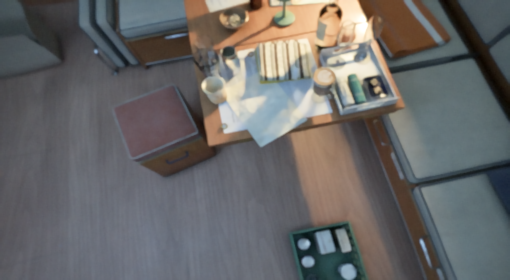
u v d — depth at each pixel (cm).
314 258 159.4
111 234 168.8
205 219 169.8
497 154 131.3
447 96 142.3
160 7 169.3
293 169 178.3
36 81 208.8
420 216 131.8
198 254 163.2
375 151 180.4
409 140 134.8
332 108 112.6
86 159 185.9
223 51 112.6
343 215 167.6
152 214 172.0
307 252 160.6
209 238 166.0
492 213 122.2
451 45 152.8
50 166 185.1
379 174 175.3
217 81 110.9
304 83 117.0
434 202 125.2
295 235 164.0
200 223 169.1
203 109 114.6
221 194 174.5
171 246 165.2
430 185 128.4
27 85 207.8
